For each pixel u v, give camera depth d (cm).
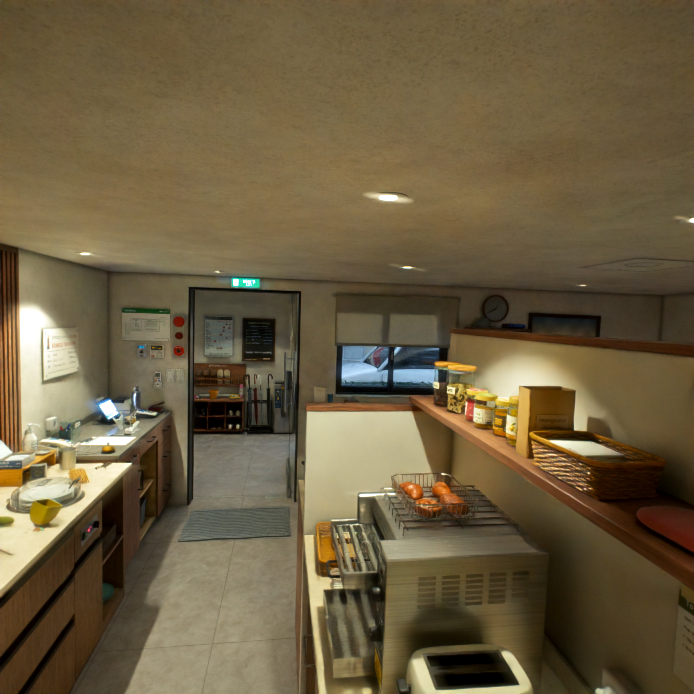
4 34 60.5
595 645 111.7
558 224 164.3
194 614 279.4
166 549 355.3
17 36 60.9
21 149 104.1
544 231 177.4
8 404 268.0
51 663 196.1
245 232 199.2
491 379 169.8
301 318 441.9
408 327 451.0
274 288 436.2
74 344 346.1
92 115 84.8
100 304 398.0
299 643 217.5
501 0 51.3
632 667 99.9
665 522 72.9
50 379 314.5
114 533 280.2
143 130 91.0
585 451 98.2
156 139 95.5
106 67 67.9
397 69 66.1
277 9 53.9
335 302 445.5
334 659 117.8
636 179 111.8
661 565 67.4
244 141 95.2
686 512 76.8
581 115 78.7
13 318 269.8
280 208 153.1
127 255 293.2
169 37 60.1
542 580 114.0
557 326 480.2
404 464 204.9
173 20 56.6
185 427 433.4
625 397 103.6
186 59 65.1
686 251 213.0
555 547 128.6
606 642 108.0
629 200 130.5
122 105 80.3
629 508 83.4
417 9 53.2
